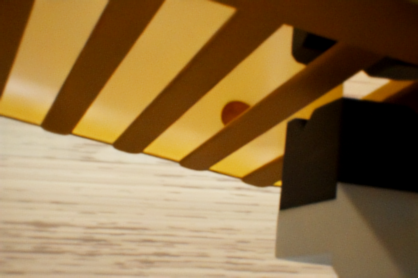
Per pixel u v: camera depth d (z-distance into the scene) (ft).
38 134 1.107
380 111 0.255
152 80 0.469
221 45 0.277
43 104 0.437
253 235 1.126
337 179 0.248
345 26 0.221
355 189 0.244
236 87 0.486
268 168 0.401
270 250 1.124
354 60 0.271
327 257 0.255
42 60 0.451
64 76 0.452
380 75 0.317
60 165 1.101
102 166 1.112
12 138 1.098
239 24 0.260
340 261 0.236
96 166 1.110
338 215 0.242
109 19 0.274
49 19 0.461
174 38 0.484
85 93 0.346
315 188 0.262
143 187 1.114
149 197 1.112
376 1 0.213
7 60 0.326
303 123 0.283
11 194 1.077
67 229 1.078
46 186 1.089
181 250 1.099
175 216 1.111
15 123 1.105
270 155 0.473
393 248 0.209
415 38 0.222
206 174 1.138
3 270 1.047
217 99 0.479
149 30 0.480
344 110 0.252
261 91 0.491
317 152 0.264
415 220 0.230
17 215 1.070
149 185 1.117
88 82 0.333
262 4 0.217
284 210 0.285
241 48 0.277
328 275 1.130
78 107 0.364
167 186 1.121
